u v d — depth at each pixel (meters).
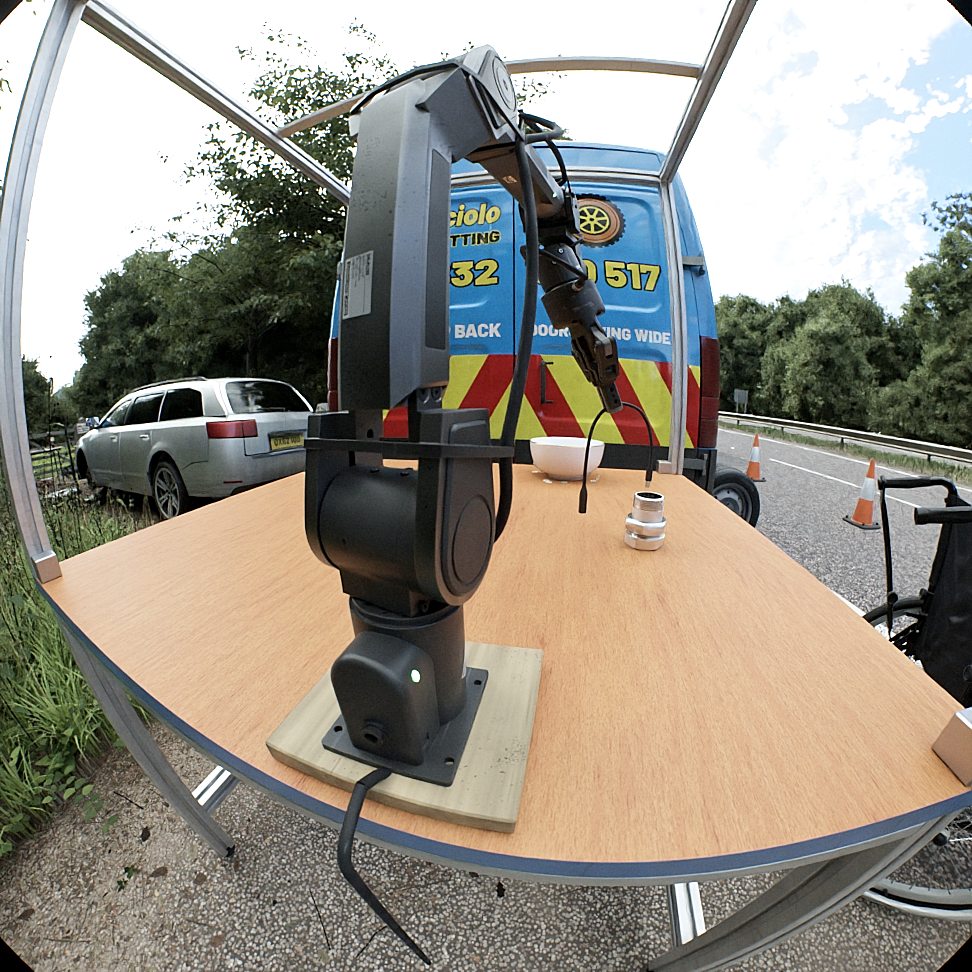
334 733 0.170
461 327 1.599
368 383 0.150
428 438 0.141
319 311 12.033
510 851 0.119
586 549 0.508
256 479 2.930
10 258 0.178
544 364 1.530
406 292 0.138
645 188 1.334
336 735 0.169
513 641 0.308
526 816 0.140
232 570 0.401
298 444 3.498
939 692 0.122
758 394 29.373
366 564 0.163
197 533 0.512
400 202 0.127
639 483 0.911
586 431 1.602
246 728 0.176
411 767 0.153
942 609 0.405
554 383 1.590
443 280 0.155
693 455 1.519
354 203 0.134
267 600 0.345
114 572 0.333
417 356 0.147
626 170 0.836
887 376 18.231
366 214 0.133
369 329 0.144
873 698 0.150
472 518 0.165
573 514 0.666
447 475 0.144
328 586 0.392
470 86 0.117
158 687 0.184
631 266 1.420
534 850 0.119
